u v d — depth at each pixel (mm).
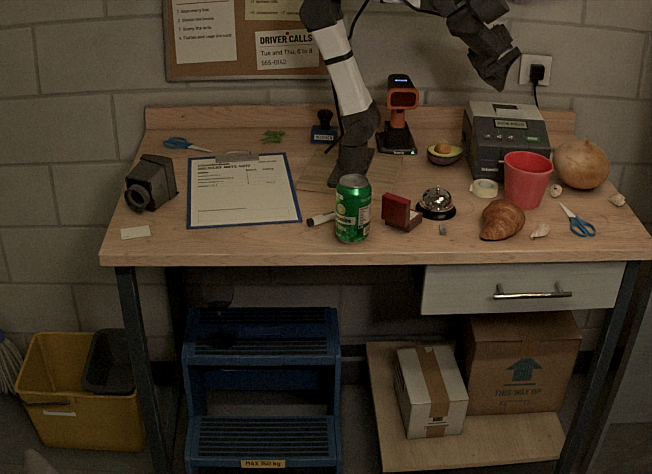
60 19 1706
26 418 2167
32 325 2204
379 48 1805
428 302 1502
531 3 1753
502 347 1851
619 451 1875
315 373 2155
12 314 2179
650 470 1920
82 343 2172
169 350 2277
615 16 1773
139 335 1514
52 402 1931
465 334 1968
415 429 1885
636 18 1776
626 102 1907
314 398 2325
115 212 1505
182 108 1840
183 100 1849
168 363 2300
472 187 1610
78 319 2199
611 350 1614
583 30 1794
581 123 1937
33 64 1763
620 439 1848
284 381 2166
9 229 2017
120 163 1931
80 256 2078
